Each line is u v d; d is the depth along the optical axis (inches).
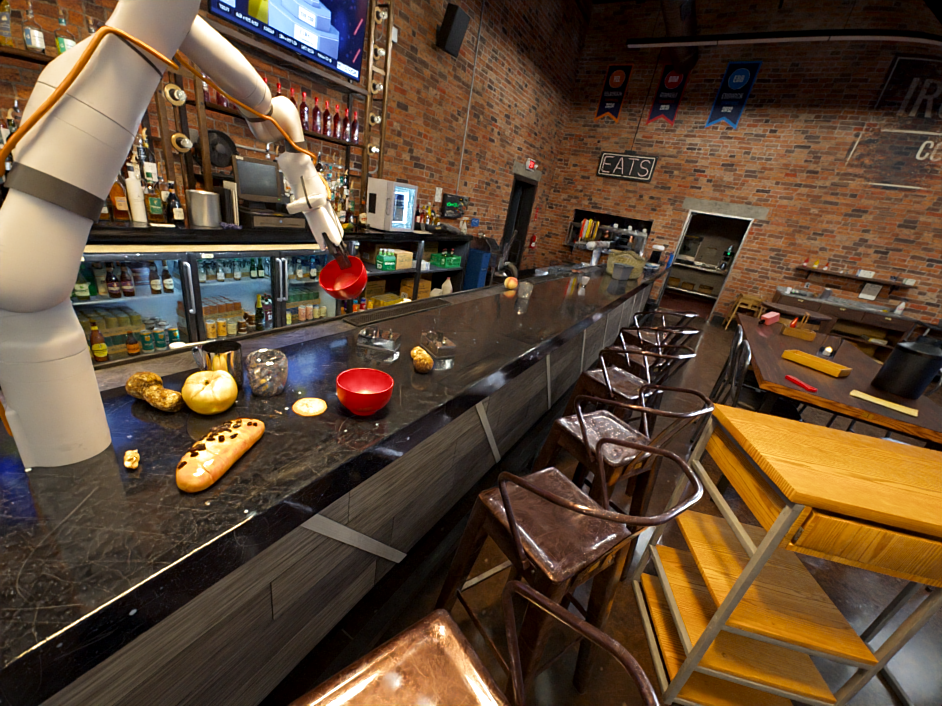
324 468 25.95
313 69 128.26
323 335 48.67
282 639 43.83
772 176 278.45
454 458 69.45
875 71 241.38
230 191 107.70
